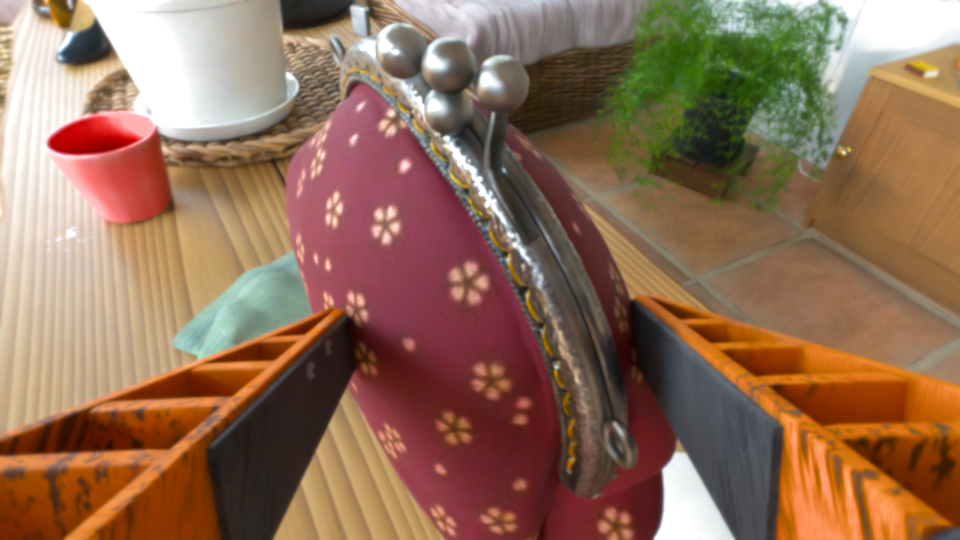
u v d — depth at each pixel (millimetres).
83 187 612
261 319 505
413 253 94
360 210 101
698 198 1681
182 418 64
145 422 64
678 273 1422
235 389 77
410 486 118
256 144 739
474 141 87
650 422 108
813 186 1738
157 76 704
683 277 1411
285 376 75
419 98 93
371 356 105
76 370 494
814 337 1262
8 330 528
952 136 1185
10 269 593
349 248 103
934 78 1232
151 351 511
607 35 1856
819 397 63
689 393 77
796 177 1777
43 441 61
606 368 84
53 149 609
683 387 80
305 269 123
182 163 745
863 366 67
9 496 52
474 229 90
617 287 106
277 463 70
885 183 1337
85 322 537
